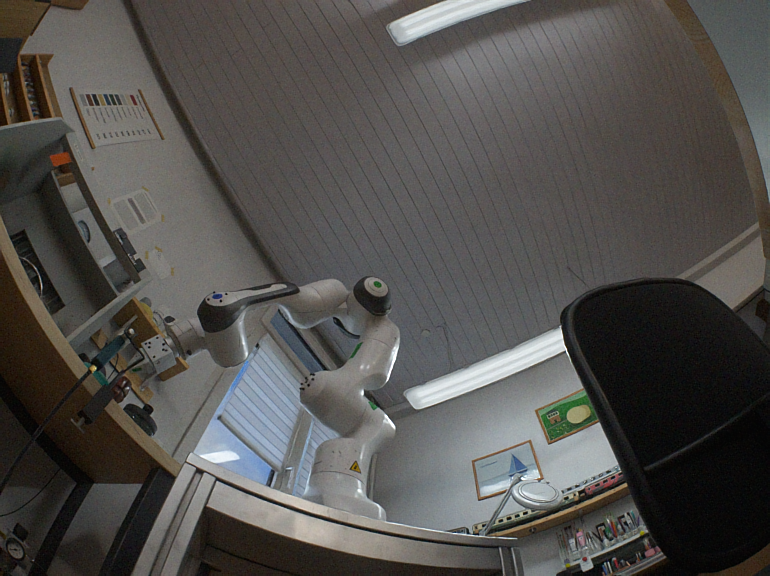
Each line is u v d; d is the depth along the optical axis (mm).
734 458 196
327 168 1931
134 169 1300
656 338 392
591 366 409
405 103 1750
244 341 675
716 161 1702
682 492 208
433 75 1668
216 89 1681
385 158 1901
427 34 1492
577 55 1531
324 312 838
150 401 992
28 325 315
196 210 1721
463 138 1836
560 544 1207
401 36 1464
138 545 300
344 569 402
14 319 314
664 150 1739
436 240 2122
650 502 220
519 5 1419
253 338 1769
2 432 371
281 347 2003
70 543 394
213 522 348
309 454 1686
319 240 2138
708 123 1578
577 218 2016
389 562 283
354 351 804
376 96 1734
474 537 348
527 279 2226
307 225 2093
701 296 462
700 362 325
